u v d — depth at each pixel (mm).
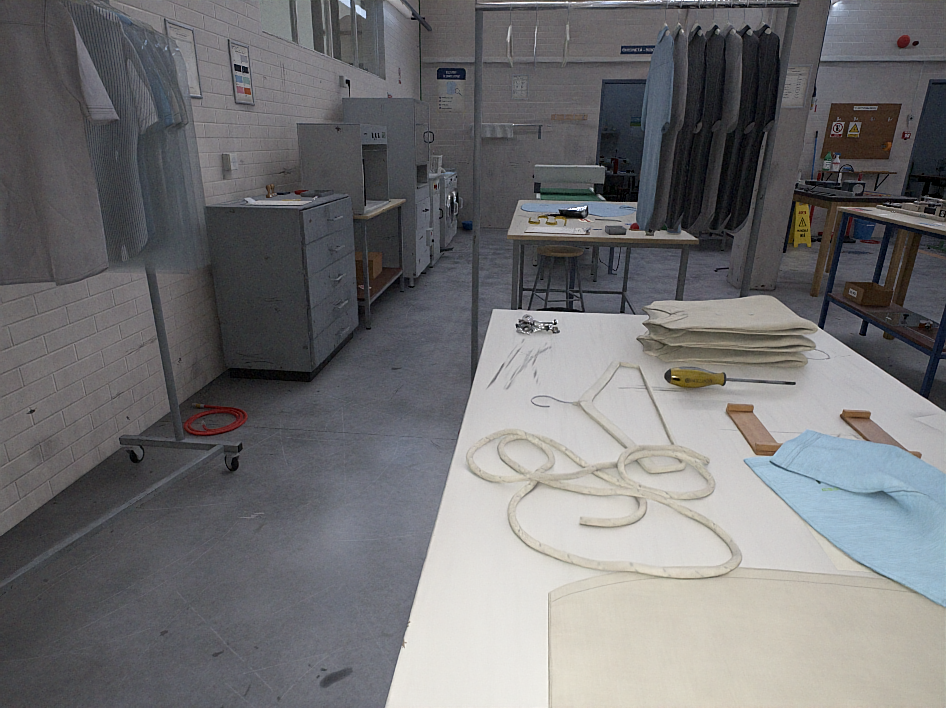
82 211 1536
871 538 661
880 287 3920
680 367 1068
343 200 3593
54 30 1402
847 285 3999
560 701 466
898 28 7753
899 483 711
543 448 845
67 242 1546
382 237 5274
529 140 8723
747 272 2513
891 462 811
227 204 3096
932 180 10543
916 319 3522
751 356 1182
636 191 10452
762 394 1051
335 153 3833
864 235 8369
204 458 2252
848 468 790
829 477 771
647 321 1332
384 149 4395
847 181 5099
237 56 3404
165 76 1761
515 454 841
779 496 748
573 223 3276
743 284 2536
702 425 933
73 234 1544
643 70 8249
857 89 8037
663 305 1317
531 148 8757
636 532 676
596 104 8461
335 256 3496
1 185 1554
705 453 849
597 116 8512
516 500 720
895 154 8249
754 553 644
